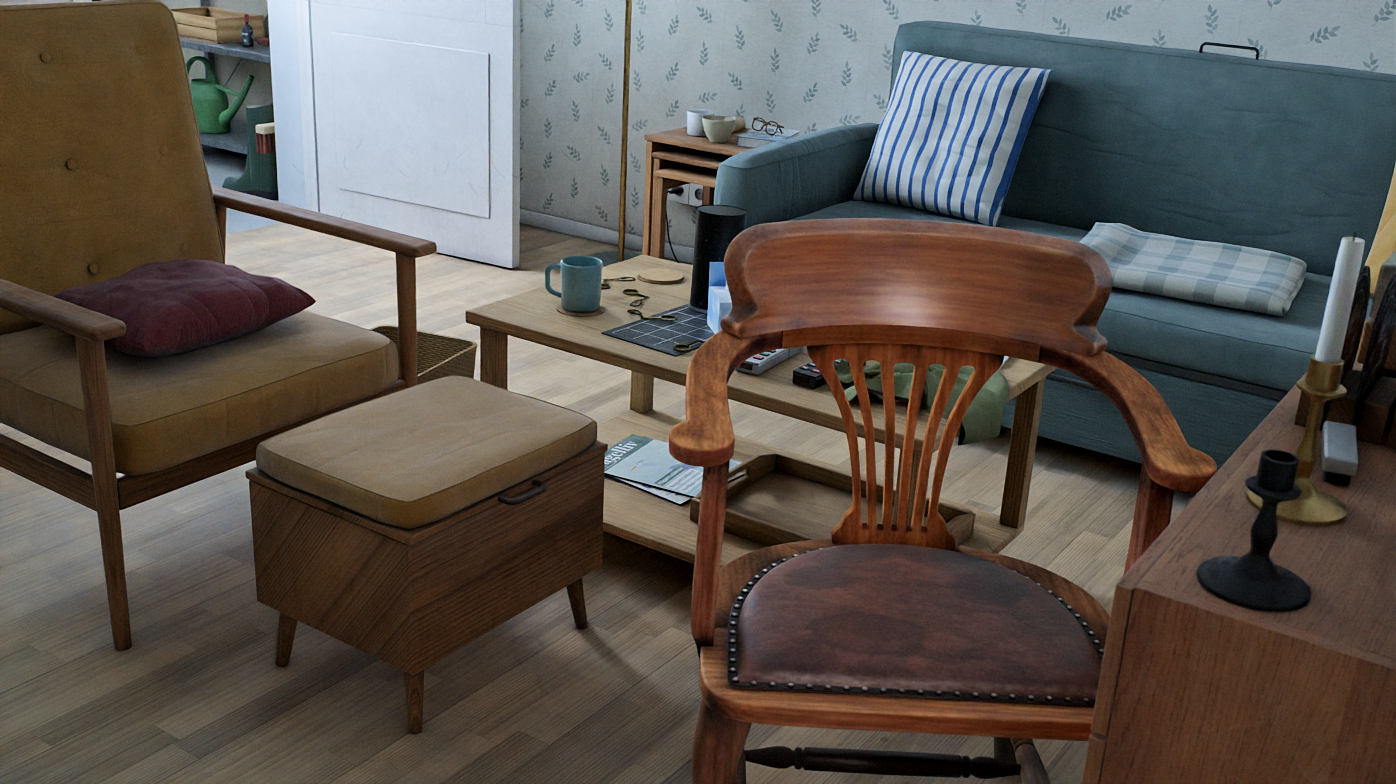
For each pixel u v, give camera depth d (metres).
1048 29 3.914
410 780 2.078
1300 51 3.567
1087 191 3.766
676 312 2.788
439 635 2.149
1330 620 1.151
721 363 1.732
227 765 2.089
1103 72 3.666
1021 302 1.849
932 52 3.925
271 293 2.619
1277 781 1.163
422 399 2.392
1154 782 1.227
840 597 1.713
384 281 4.424
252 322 2.583
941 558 1.827
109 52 2.721
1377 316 1.477
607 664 2.404
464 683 2.326
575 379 3.693
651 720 2.255
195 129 2.899
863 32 4.233
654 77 4.705
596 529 2.437
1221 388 3.013
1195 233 3.639
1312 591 1.197
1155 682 1.201
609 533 2.867
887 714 1.533
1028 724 1.536
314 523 2.159
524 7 4.937
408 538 2.038
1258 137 3.488
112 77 2.726
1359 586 1.210
